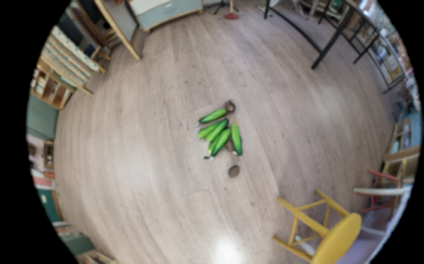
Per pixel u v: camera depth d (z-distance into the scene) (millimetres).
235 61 896
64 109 1005
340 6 948
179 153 732
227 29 1028
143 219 610
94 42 825
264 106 789
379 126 686
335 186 612
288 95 806
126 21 659
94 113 863
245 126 760
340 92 808
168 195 664
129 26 735
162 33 1091
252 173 687
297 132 736
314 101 789
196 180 688
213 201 652
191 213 633
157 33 1105
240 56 910
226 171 696
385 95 803
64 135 839
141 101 844
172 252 536
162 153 735
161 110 813
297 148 709
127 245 513
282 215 602
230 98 812
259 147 724
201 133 716
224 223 611
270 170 686
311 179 649
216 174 694
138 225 592
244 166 700
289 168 681
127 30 707
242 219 614
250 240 566
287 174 672
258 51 924
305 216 379
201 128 767
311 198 614
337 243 169
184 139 754
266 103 794
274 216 605
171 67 913
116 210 614
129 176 696
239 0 1300
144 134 773
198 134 725
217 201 651
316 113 764
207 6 1250
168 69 910
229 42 964
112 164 720
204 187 676
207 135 711
